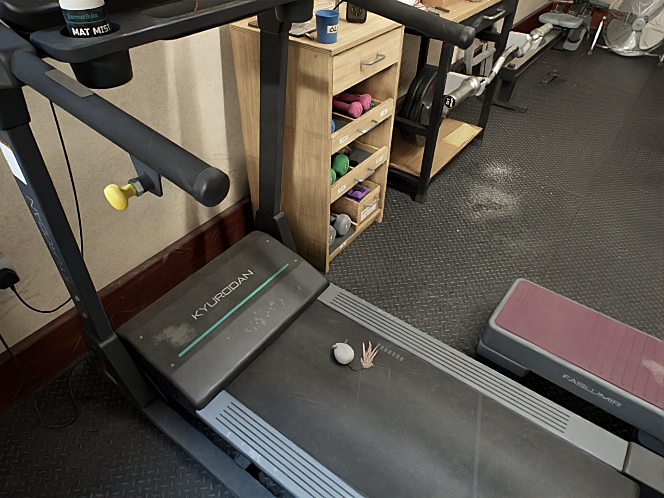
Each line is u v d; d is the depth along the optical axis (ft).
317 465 3.651
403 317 5.460
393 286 5.852
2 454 4.149
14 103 2.363
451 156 7.611
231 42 4.979
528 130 9.288
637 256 6.373
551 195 7.499
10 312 4.159
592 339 4.435
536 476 3.627
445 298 5.706
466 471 3.648
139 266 5.163
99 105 1.760
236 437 3.815
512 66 9.461
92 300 3.590
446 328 5.342
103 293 4.847
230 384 4.212
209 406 4.026
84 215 4.373
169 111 4.685
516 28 13.042
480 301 5.677
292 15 3.154
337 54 4.244
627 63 12.473
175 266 5.539
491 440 3.846
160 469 4.070
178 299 4.584
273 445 3.769
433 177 7.235
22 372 4.274
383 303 5.626
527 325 4.551
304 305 4.885
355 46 4.432
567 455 3.759
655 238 6.684
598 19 14.809
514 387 4.216
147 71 4.302
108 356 3.964
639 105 10.332
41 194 2.784
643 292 5.841
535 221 6.952
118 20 2.310
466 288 5.845
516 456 3.746
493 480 3.599
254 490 3.807
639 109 10.165
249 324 4.546
